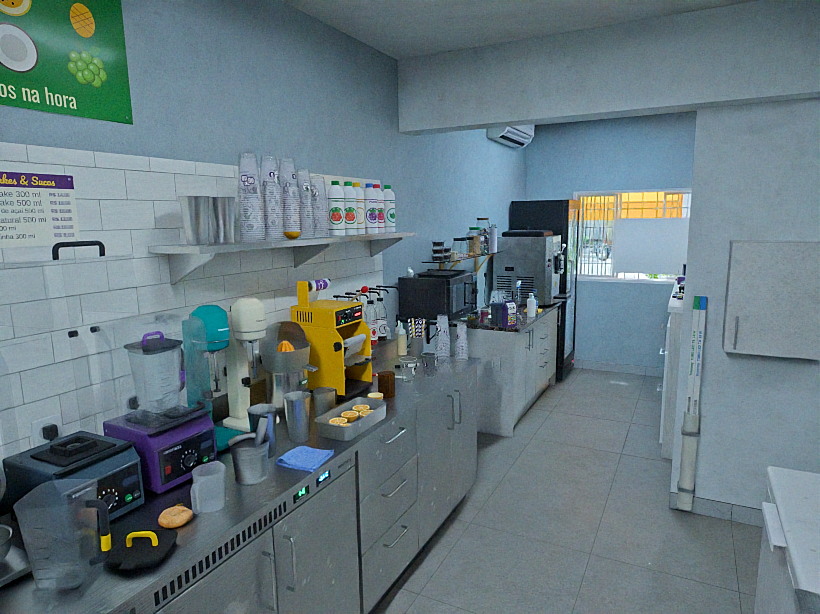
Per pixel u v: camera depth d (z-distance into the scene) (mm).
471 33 2931
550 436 4283
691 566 2684
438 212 4092
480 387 4323
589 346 6080
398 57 3351
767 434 2929
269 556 1611
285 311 2608
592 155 5750
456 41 3061
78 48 1670
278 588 1703
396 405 2417
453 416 2823
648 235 5637
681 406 3104
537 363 4828
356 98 3030
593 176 5778
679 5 2581
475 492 3435
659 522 3070
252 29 2307
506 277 5087
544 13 2656
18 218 1549
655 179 5513
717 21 2617
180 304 2068
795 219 2722
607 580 2591
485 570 2678
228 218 2037
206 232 1947
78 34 1667
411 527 2540
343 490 1999
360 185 3118
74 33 1656
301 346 2410
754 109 2728
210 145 2148
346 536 2038
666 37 2723
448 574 2653
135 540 1388
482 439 4246
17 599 1210
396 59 3393
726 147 2807
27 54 1545
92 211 1743
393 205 3122
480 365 4292
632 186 5621
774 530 1528
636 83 2817
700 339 2946
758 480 2984
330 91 2815
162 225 1976
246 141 2317
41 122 1594
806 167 2669
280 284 2564
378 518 2250
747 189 2794
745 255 2674
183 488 1699
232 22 2208
